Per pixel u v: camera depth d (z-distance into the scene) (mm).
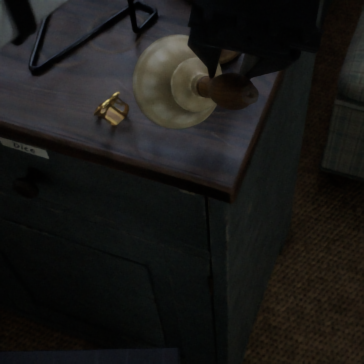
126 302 1048
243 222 795
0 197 869
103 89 673
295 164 1228
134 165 625
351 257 1467
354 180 1572
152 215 739
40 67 687
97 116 655
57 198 799
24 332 1424
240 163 614
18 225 940
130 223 780
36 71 688
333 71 1757
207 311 933
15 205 872
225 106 451
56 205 821
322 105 1698
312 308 1410
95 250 910
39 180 775
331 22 1853
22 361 558
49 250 979
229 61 682
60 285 1107
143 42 704
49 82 683
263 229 1025
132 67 686
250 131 632
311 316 1401
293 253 1482
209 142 629
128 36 711
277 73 669
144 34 711
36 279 1131
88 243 906
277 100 777
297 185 1576
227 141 628
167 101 542
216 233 716
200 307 930
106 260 923
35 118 659
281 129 888
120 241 839
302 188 1570
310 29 388
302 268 1461
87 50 704
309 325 1390
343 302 1412
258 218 924
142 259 880
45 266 1051
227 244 730
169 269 854
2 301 1344
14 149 731
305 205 1545
